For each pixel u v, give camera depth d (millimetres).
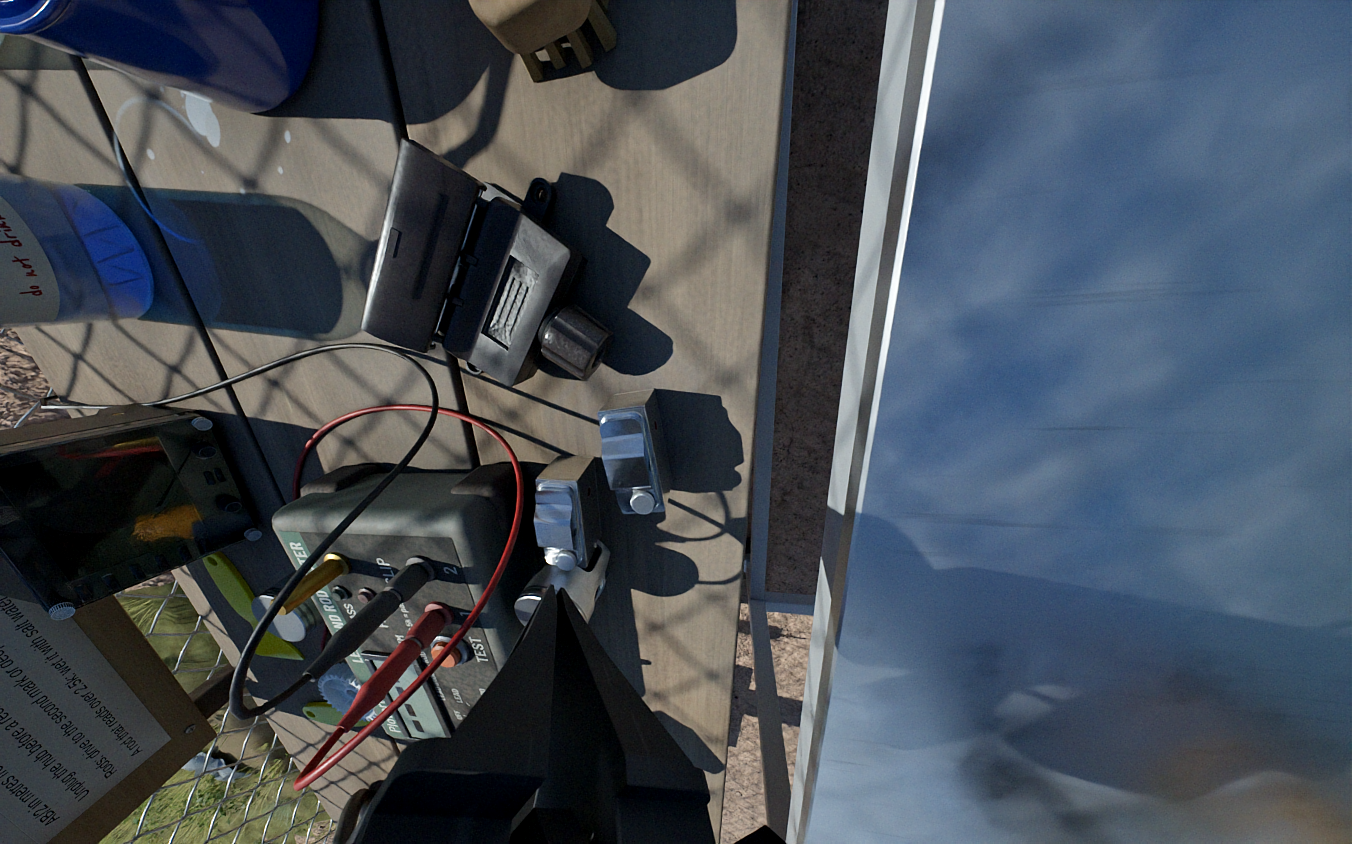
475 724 80
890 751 206
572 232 167
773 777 482
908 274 122
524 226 147
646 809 89
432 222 135
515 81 150
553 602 142
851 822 236
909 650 178
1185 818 188
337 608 211
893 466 146
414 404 216
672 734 290
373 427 228
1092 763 185
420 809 75
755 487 656
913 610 170
